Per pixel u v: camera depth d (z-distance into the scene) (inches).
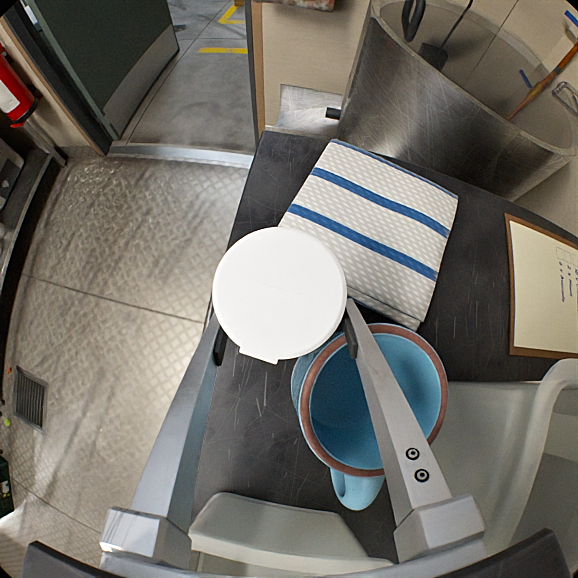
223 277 4.38
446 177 11.20
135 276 46.71
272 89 31.70
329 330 4.31
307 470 8.70
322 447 5.12
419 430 2.58
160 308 45.92
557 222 17.09
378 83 13.22
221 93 55.65
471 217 10.89
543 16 10.50
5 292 44.24
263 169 10.73
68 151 48.60
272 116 36.90
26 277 45.27
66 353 43.17
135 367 43.75
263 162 10.79
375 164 10.56
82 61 30.84
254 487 8.48
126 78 44.83
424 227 9.89
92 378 42.75
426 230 9.88
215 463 8.59
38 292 44.90
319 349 5.90
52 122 37.89
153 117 53.72
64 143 45.44
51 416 40.43
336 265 4.51
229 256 4.45
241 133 53.36
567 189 15.68
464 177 14.08
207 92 55.63
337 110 20.88
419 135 13.46
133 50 42.18
